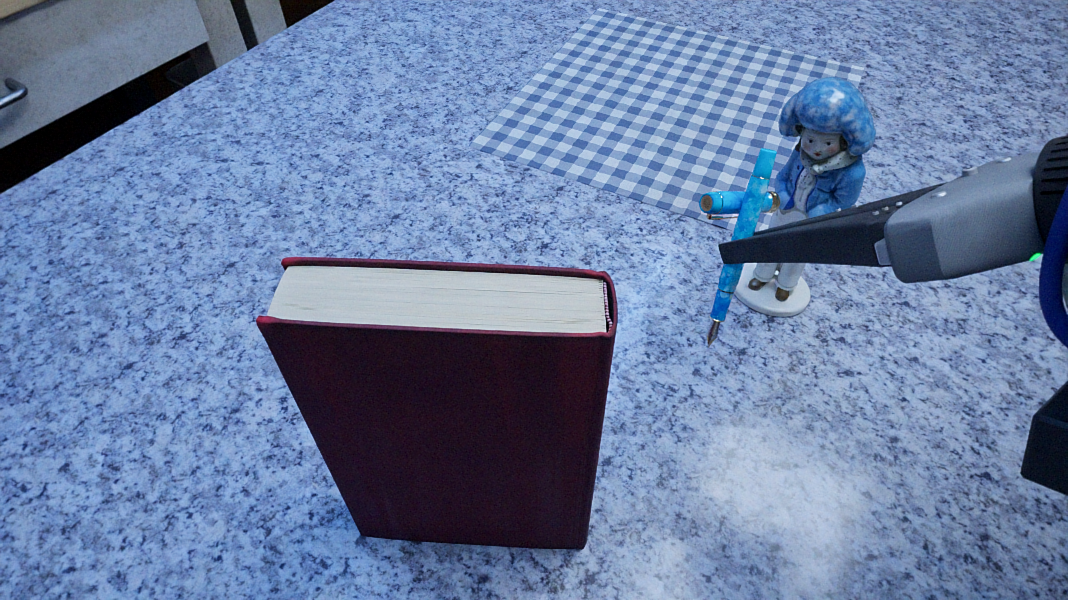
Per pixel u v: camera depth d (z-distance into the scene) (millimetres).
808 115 446
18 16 761
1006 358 540
